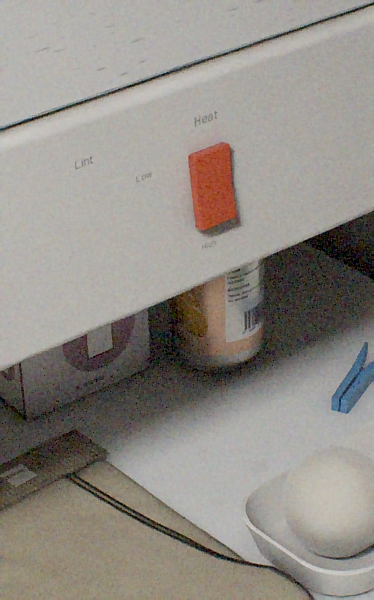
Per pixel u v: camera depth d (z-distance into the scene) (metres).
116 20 0.705
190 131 0.754
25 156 0.698
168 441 1.065
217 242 0.794
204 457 1.049
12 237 0.711
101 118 0.717
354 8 0.799
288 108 0.789
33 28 0.679
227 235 0.797
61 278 0.739
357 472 0.924
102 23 0.701
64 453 1.031
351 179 0.839
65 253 0.734
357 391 1.093
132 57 0.719
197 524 0.990
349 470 0.924
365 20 0.800
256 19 0.757
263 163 0.793
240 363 1.125
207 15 0.737
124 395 1.112
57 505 0.989
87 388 1.109
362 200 0.851
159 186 0.755
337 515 0.916
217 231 0.791
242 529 0.985
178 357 1.151
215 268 0.801
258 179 0.795
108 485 1.010
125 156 0.734
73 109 0.712
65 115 0.708
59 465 1.020
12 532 0.968
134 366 1.129
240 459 1.046
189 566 0.931
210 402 1.102
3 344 0.733
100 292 0.758
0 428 1.083
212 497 1.013
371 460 0.942
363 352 1.130
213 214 0.773
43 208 0.716
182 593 0.912
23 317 0.734
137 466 1.043
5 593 0.924
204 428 1.076
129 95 0.726
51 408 1.095
